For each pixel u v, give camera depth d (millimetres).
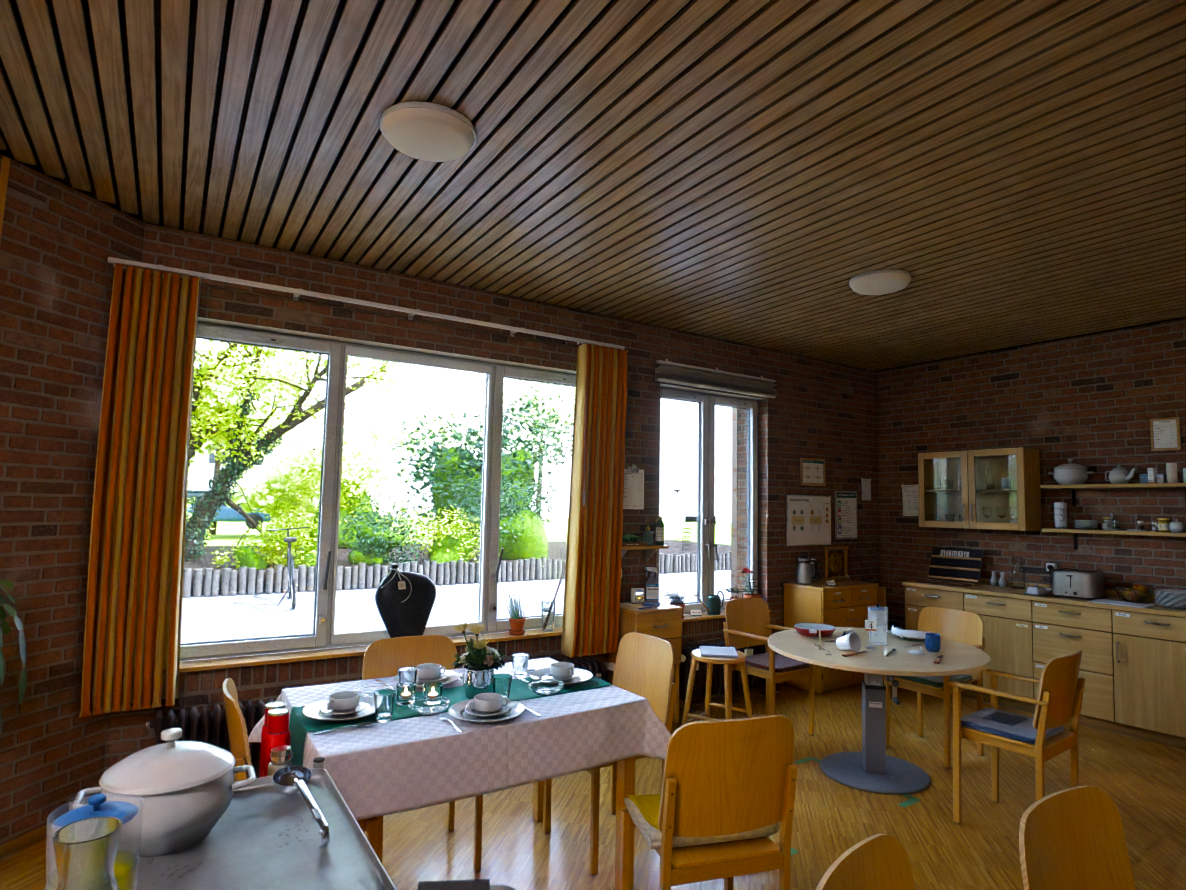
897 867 1258
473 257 3843
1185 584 4481
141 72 2120
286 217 3320
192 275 3294
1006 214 3056
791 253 3607
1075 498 5089
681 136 2478
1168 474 4455
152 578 3079
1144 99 2149
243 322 3549
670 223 3257
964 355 6008
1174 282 3868
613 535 4536
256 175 2883
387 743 2060
